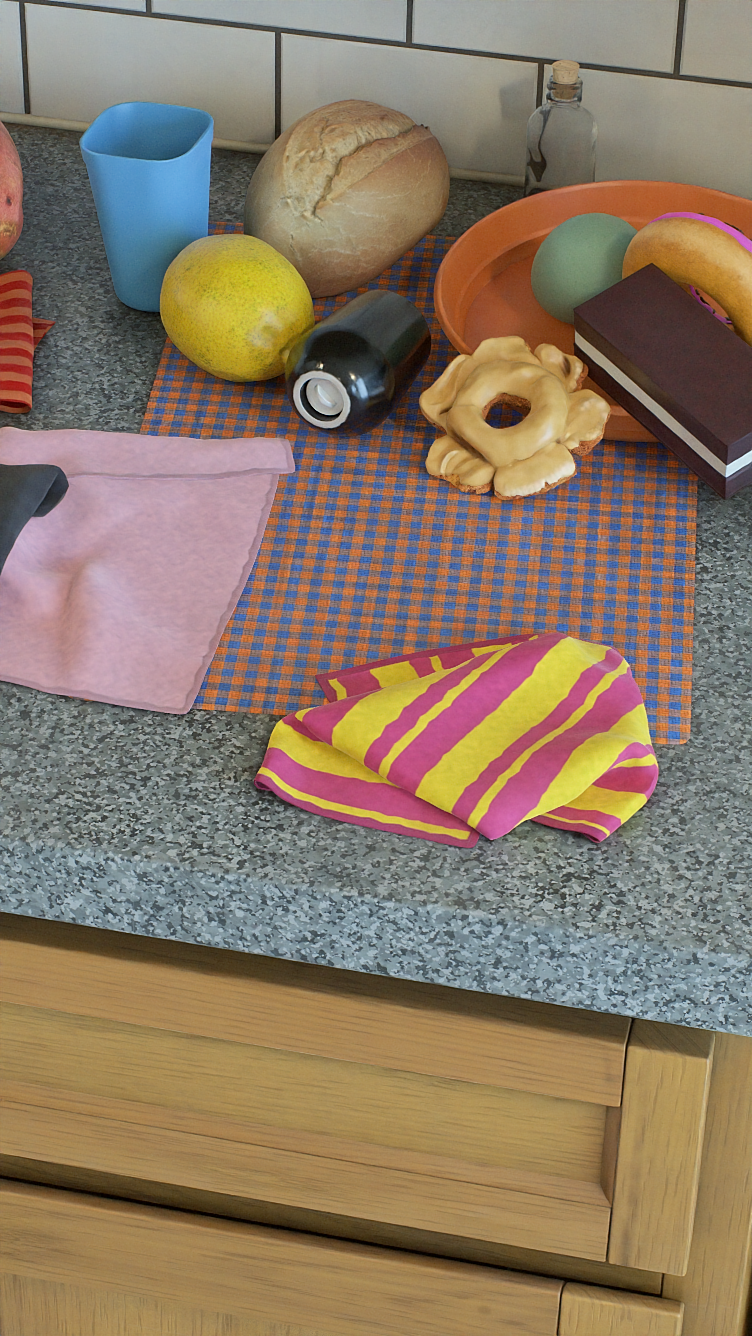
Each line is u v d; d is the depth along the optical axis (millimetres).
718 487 1561
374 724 1413
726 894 1357
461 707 1425
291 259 1717
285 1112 1468
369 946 1367
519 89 1821
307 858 1370
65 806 1395
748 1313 1932
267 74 1851
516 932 1344
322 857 1371
